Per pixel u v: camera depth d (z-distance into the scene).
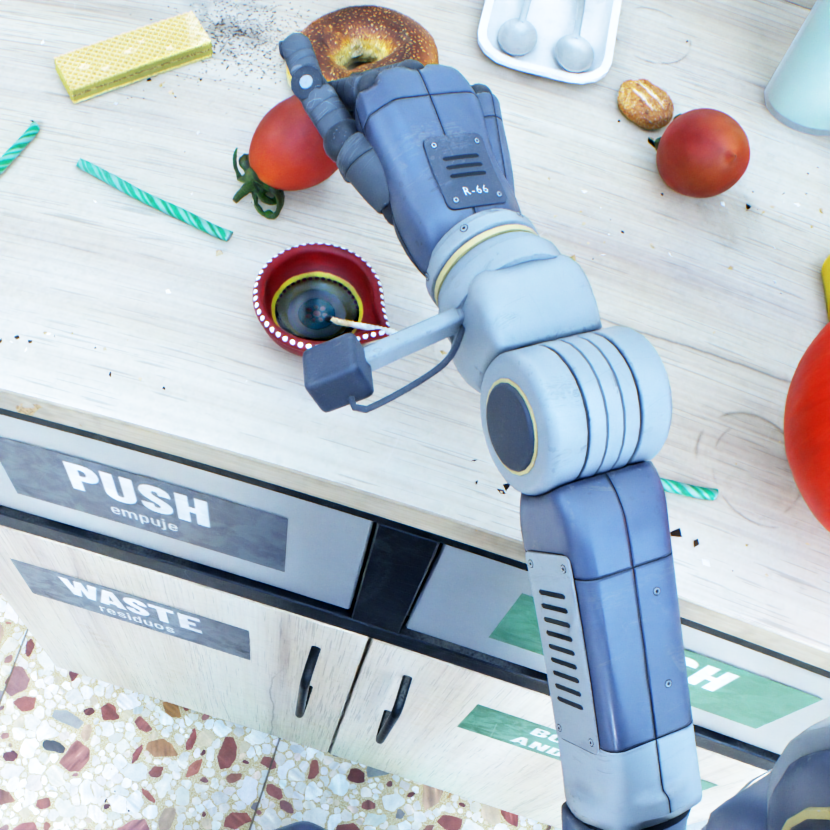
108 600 0.953
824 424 0.422
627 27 0.595
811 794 0.239
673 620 0.418
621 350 0.374
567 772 0.479
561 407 0.367
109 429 0.554
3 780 1.438
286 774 1.444
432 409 0.543
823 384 0.421
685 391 0.548
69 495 0.727
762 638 0.539
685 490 0.531
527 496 0.417
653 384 0.373
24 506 0.782
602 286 0.559
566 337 0.387
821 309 0.560
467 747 1.066
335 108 0.416
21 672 1.464
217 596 0.839
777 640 0.534
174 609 0.914
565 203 0.568
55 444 0.644
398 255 0.560
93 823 1.430
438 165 0.400
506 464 0.409
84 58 0.569
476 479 0.537
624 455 0.390
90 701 1.458
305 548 0.690
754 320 0.557
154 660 1.139
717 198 0.572
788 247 0.567
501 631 0.721
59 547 0.841
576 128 0.579
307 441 0.539
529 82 0.585
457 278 0.399
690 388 0.549
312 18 0.592
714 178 0.520
